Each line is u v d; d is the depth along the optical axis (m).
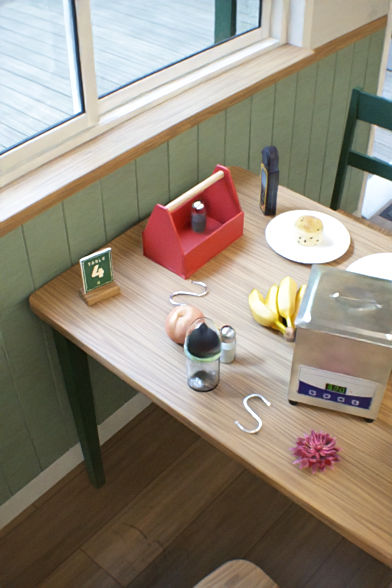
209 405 1.255
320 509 1.094
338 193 2.164
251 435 1.206
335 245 1.589
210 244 1.525
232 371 1.316
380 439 1.196
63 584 1.738
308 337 1.126
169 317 1.331
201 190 1.505
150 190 1.699
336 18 2.011
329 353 1.135
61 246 1.538
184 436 2.107
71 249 1.570
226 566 1.322
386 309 1.126
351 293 1.158
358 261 1.529
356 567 1.777
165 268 1.537
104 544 1.831
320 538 1.846
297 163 2.235
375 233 1.637
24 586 1.728
